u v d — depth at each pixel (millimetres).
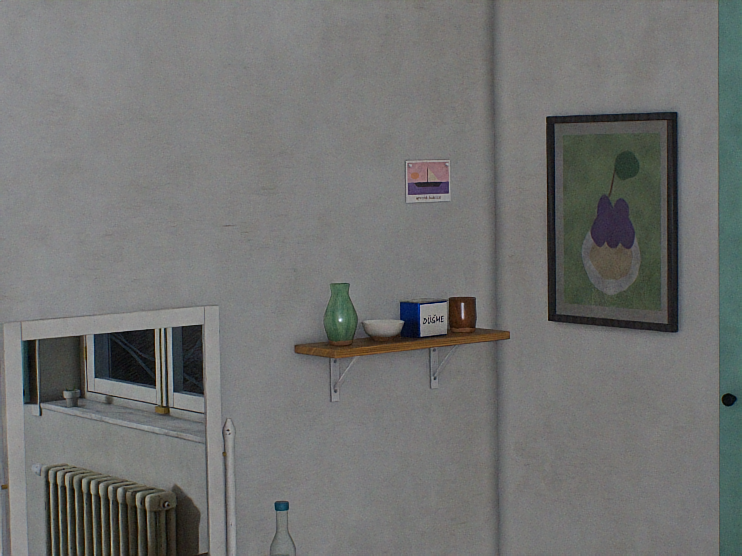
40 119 3656
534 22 4342
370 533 4285
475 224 4458
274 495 4093
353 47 4177
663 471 4098
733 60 3672
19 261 3641
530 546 4471
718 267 3930
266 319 4053
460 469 4466
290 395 4108
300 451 4135
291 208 4083
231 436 3883
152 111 3829
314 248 4132
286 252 4080
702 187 3952
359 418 4245
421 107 4323
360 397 4244
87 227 3740
